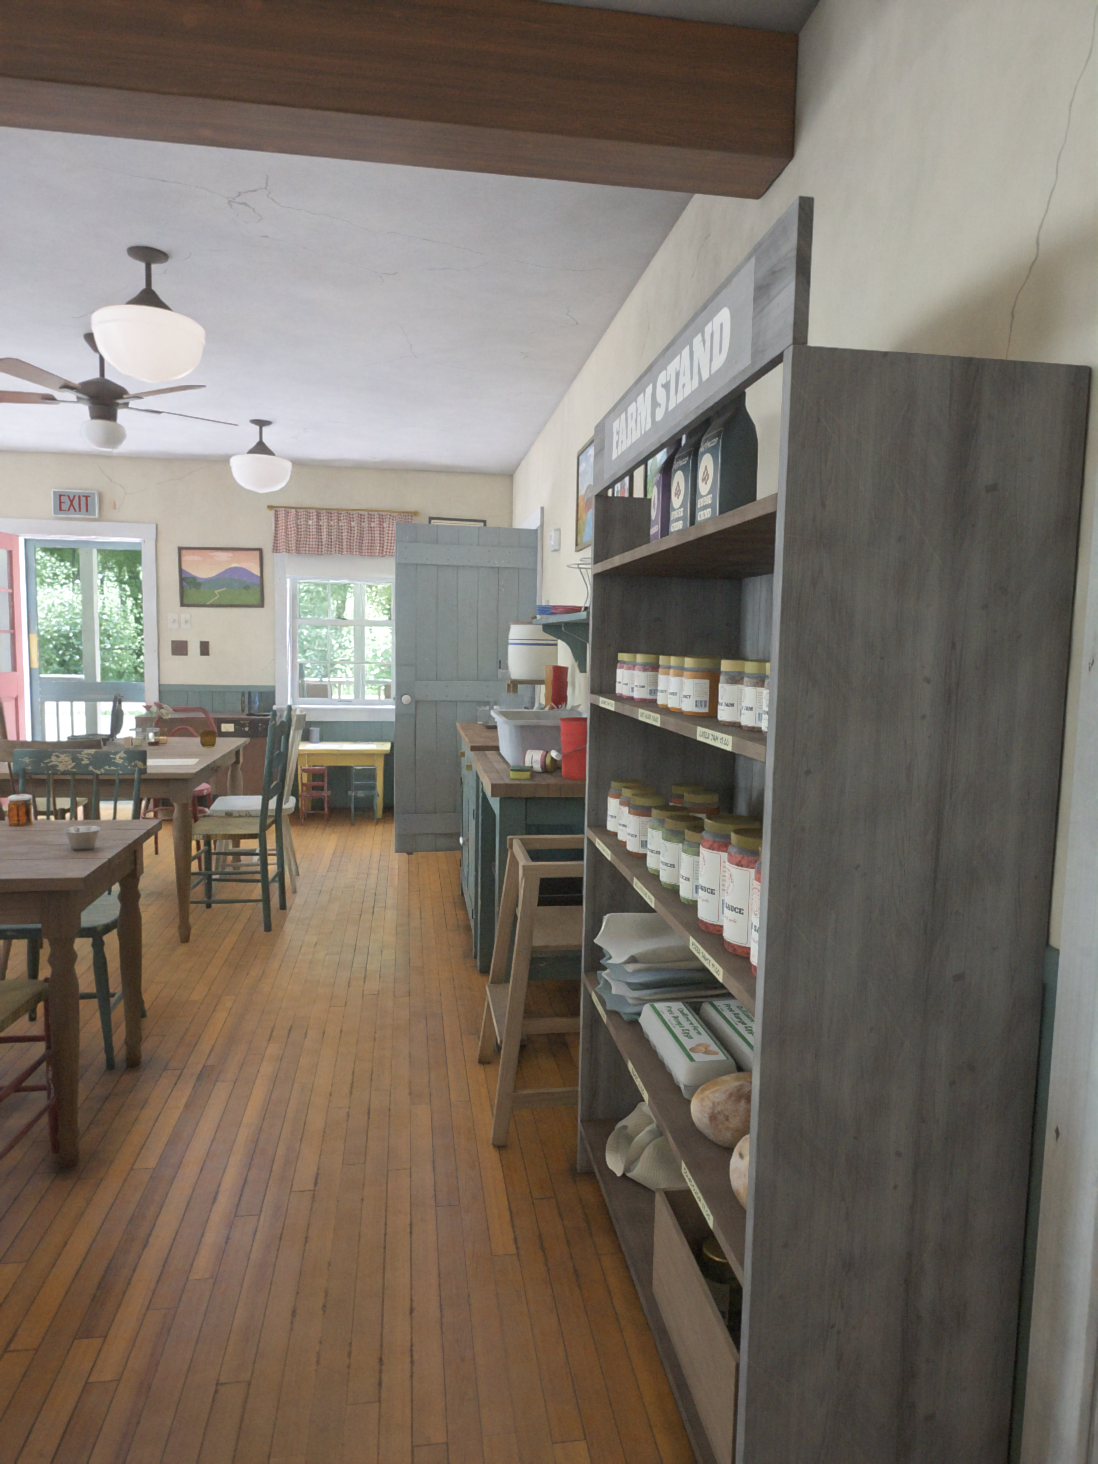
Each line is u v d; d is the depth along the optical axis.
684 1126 1.566
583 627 3.673
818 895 1.137
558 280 3.345
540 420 5.467
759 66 1.961
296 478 7.032
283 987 3.551
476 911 3.881
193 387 3.852
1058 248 1.182
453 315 3.727
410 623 5.639
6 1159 2.358
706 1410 1.409
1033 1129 1.223
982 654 1.137
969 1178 1.211
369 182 2.653
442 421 5.540
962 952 1.175
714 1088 1.549
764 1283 1.181
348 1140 2.479
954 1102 1.195
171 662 7.032
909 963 1.165
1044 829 1.174
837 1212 1.186
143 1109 2.619
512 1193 2.256
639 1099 2.351
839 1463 1.225
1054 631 1.148
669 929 2.217
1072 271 1.157
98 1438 1.547
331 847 5.935
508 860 2.812
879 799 1.136
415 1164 2.372
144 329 3.051
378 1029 3.187
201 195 2.752
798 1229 1.180
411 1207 2.192
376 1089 2.762
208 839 4.138
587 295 3.484
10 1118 2.557
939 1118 1.195
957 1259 1.220
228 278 3.387
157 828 2.854
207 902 4.166
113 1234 2.072
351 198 2.752
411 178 2.625
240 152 2.502
